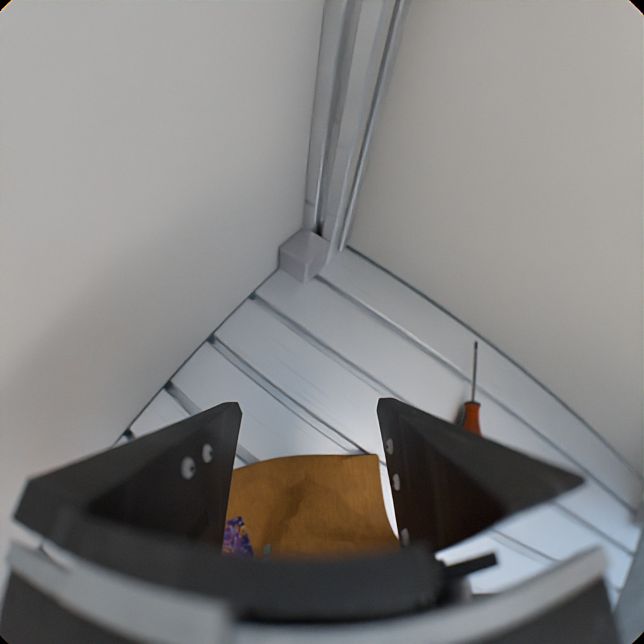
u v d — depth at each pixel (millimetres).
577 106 87
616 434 217
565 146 111
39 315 89
